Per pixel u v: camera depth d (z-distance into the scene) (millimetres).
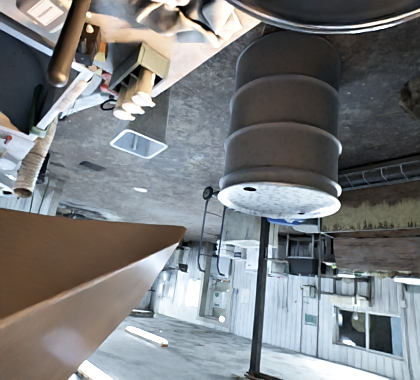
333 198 1488
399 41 1655
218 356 4733
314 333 6140
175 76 632
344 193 3316
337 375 4571
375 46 1704
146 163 3839
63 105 1008
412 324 5007
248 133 1584
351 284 5895
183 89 2301
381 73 1887
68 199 6393
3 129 1263
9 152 1510
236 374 3810
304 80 1585
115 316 52
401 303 5158
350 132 2555
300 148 1474
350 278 5568
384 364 5128
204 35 504
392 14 212
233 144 1660
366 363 5320
